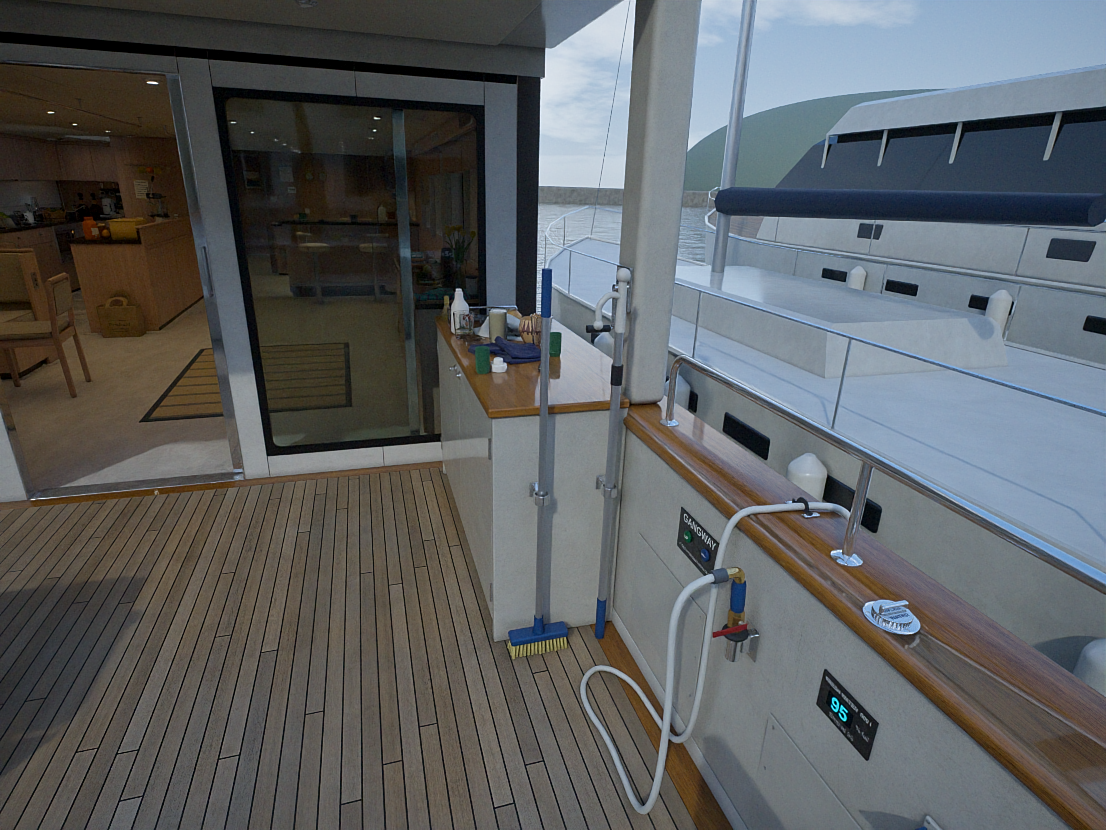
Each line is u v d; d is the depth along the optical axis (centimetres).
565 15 234.9
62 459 336.7
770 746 133.2
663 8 163.8
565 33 261.9
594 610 219.3
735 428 472.9
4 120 561.6
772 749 132.6
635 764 167.7
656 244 185.9
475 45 283.4
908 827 98.9
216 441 366.0
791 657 124.6
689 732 162.4
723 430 489.4
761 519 135.4
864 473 114.1
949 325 530.1
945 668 93.8
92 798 154.0
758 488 149.7
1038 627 267.6
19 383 448.7
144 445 357.4
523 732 176.5
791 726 126.3
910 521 325.5
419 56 278.3
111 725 174.6
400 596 233.2
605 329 199.1
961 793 89.0
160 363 516.1
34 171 803.5
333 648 206.1
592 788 160.6
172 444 360.0
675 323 683.0
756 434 447.4
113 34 244.9
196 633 211.0
